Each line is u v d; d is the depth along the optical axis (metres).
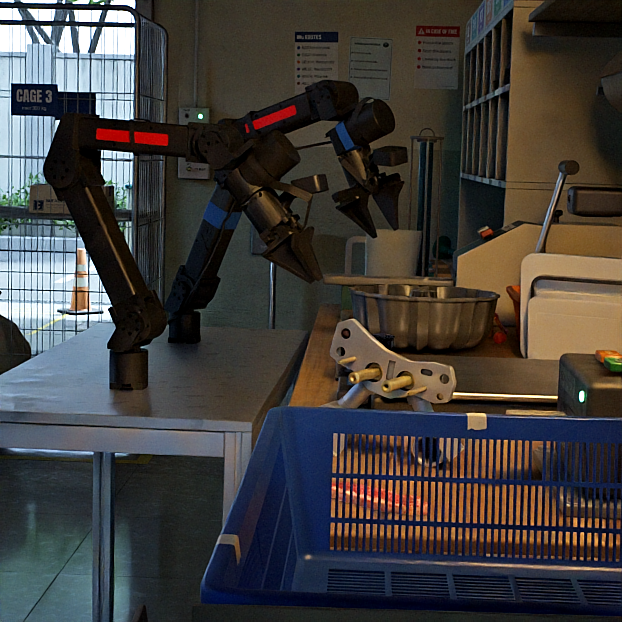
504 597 1.006
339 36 6.403
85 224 2.069
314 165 6.477
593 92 3.102
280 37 6.418
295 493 1.086
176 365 2.317
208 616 0.492
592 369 1.330
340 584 1.027
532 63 3.101
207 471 4.973
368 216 2.294
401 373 1.453
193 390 2.082
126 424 1.871
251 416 1.890
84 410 1.901
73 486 4.701
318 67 6.423
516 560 1.079
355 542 1.086
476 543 1.081
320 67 6.423
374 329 2.252
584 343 2.079
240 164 1.992
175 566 3.833
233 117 6.471
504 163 3.384
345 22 6.395
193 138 1.993
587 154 3.118
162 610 3.465
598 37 2.819
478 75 4.122
